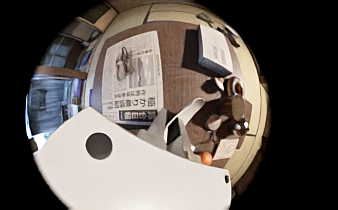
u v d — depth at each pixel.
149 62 0.205
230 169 0.364
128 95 0.244
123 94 0.249
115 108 0.268
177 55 0.180
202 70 0.166
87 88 0.804
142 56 0.208
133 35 0.204
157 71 0.204
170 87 0.206
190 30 0.131
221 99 0.144
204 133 0.193
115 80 0.252
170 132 0.083
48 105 1.142
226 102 0.116
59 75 0.344
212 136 0.184
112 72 0.252
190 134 0.208
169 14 0.288
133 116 0.249
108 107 0.279
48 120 1.190
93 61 0.721
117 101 0.261
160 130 0.053
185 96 0.197
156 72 0.205
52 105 1.408
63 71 0.377
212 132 0.179
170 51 0.184
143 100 0.231
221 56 0.095
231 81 0.114
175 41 0.168
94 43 0.691
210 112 0.179
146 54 0.203
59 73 0.327
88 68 0.770
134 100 0.240
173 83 0.202
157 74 0.205
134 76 0.227
